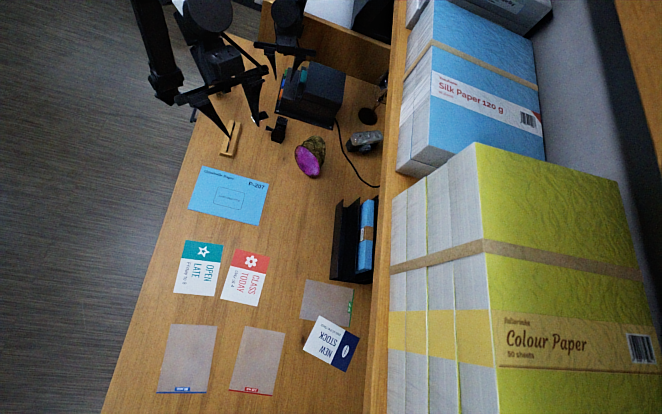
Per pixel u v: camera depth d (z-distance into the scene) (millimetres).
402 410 361
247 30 2246
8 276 1427
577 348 288
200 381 779
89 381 1406
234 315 847
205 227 891
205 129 978
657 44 177
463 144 448
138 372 746
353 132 1151
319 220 1006
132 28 1976
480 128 469
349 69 1313
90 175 1654
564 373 275
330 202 1037
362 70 1310
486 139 466
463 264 311
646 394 297
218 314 835
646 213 375
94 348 1446
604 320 309
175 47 2030
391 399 386
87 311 1479
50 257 1496
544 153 498
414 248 400
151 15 693
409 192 440
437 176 385
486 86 503
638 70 183
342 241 1000
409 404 349
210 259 869
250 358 828
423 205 399
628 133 413
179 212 881
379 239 471
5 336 1364
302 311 905
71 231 1554
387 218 477
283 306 893
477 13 575
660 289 347
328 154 1090
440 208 366
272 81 1108
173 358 776
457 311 308
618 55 447
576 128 483
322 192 1039
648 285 358
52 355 1393
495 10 566
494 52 536
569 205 343
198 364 788
